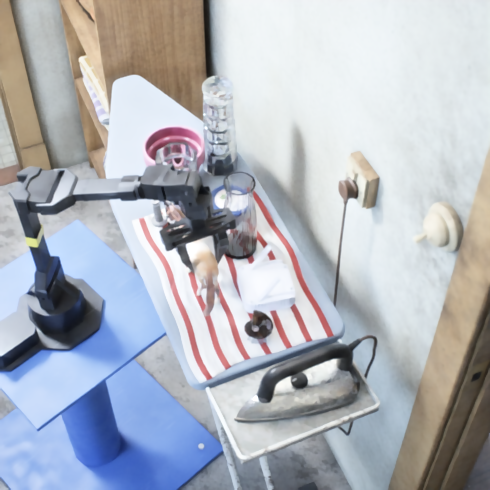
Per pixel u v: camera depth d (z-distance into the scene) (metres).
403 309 1.727
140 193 1.634
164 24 2.297
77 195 1.664
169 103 2.247
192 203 1.611
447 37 1.268
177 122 2.199
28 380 1.917
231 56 2.282
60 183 1.686
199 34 2.368
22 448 2.535
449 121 1.337
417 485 1.900
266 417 1.649
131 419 2.595
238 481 2.348
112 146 2.144
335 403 1.664
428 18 1.301
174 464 2.497
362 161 1.669
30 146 3.153
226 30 2.254
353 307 1.993
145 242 1.936
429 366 1.645
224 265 1.891
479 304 1.387
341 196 1.701
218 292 1.789
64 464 2.500
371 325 1.920
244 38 2.138
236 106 2.377
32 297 1.965
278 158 2.175
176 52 2.381
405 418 1.895
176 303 1.824
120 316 2.028
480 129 1.261
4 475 2.479
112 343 1.979
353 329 2.038
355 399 1.684
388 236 1.688
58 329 1.971
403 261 1.657
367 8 1.477
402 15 1.372
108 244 3.064
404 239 1.623
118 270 2.118
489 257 1.312
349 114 1.685
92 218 3.146
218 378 1.708
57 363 1.945
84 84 2.959
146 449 2.529
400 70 1.436
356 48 1.566
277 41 1.930
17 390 1.900
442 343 1.561
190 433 2.562
